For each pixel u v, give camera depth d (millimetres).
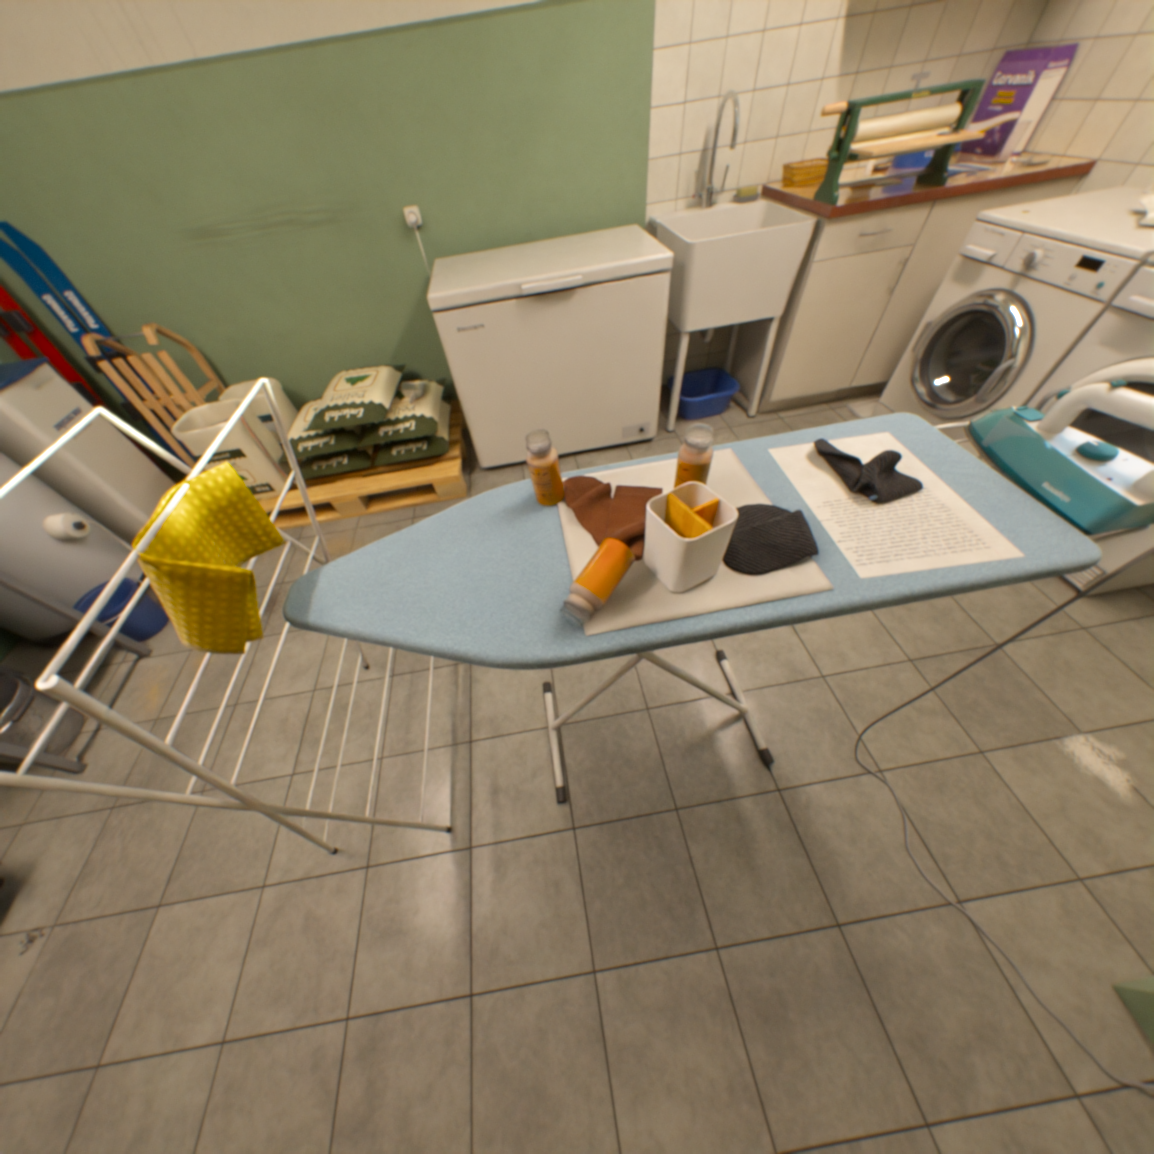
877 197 1568
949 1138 761
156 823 1266
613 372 1902
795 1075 826
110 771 1389
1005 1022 840
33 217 1675
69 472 1776
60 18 1345
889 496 588
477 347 1734
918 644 1366
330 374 2297
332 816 849
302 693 1499
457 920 1039
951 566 516
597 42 1542
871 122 1434
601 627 512
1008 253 1427
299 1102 875
